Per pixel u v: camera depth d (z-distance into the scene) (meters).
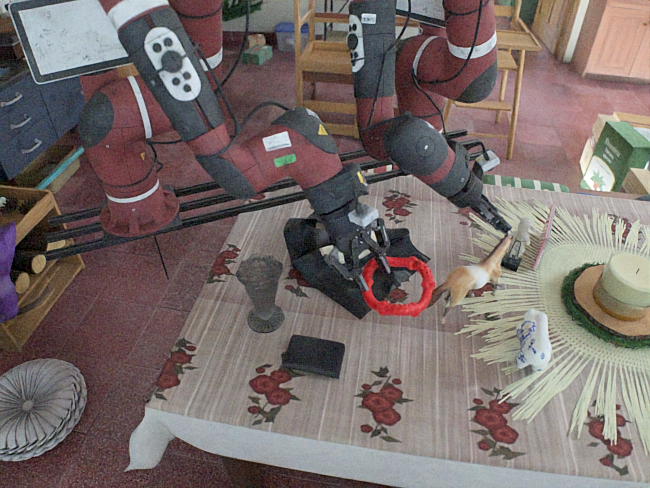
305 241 1.121
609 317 0.923
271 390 0.841
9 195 1.925
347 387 0.845
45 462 1.456
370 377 0.861
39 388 1.568
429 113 1.302
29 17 0.816
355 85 0.925
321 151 0.752
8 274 1.679
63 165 2.518
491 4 0.896
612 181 2.373
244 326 0.955
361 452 0.773
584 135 3.185
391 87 0.920
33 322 1.878
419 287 1.038
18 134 2.146
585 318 0.934
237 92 3.739
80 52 0.899
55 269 2.107
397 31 4.455
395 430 0.777
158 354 1.800
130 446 0.858
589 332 0.931
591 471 0.710
